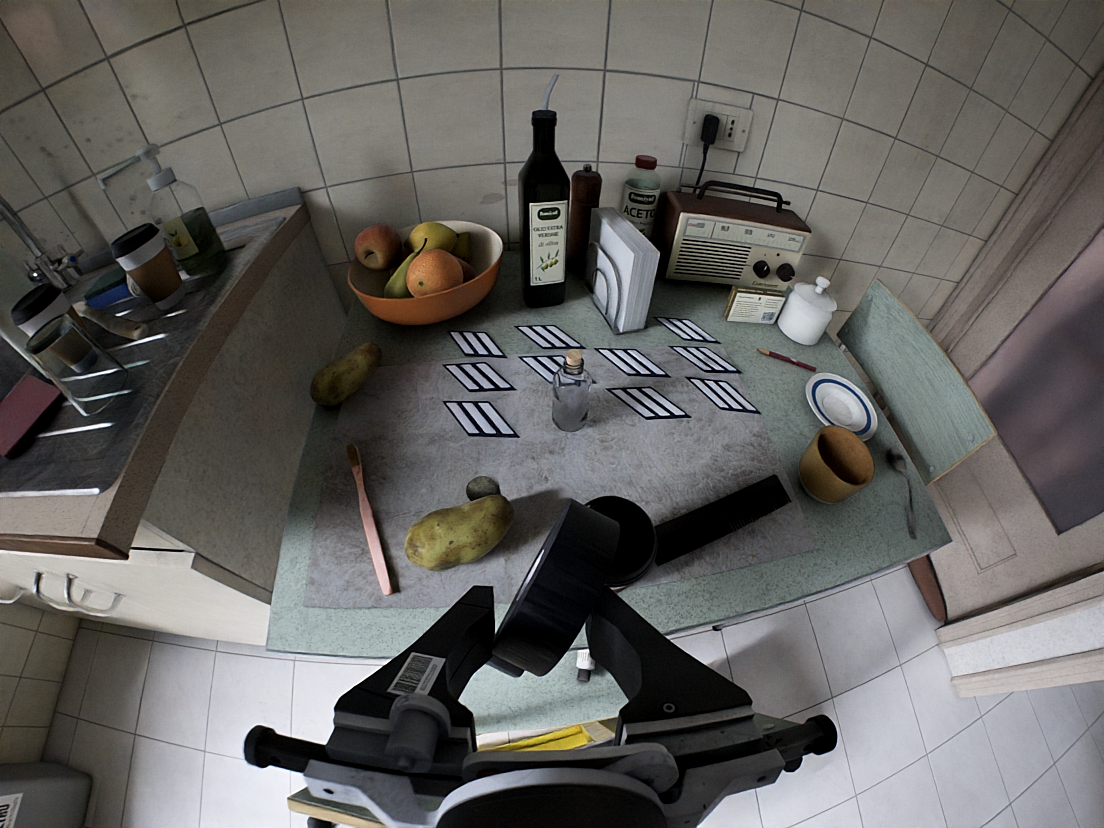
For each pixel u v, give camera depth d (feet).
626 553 0.830
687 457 1.392
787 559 1.161
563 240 1.616
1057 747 1.921
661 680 0.360
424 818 0.215
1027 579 2.156
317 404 1.502
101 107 0.960
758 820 2.145
